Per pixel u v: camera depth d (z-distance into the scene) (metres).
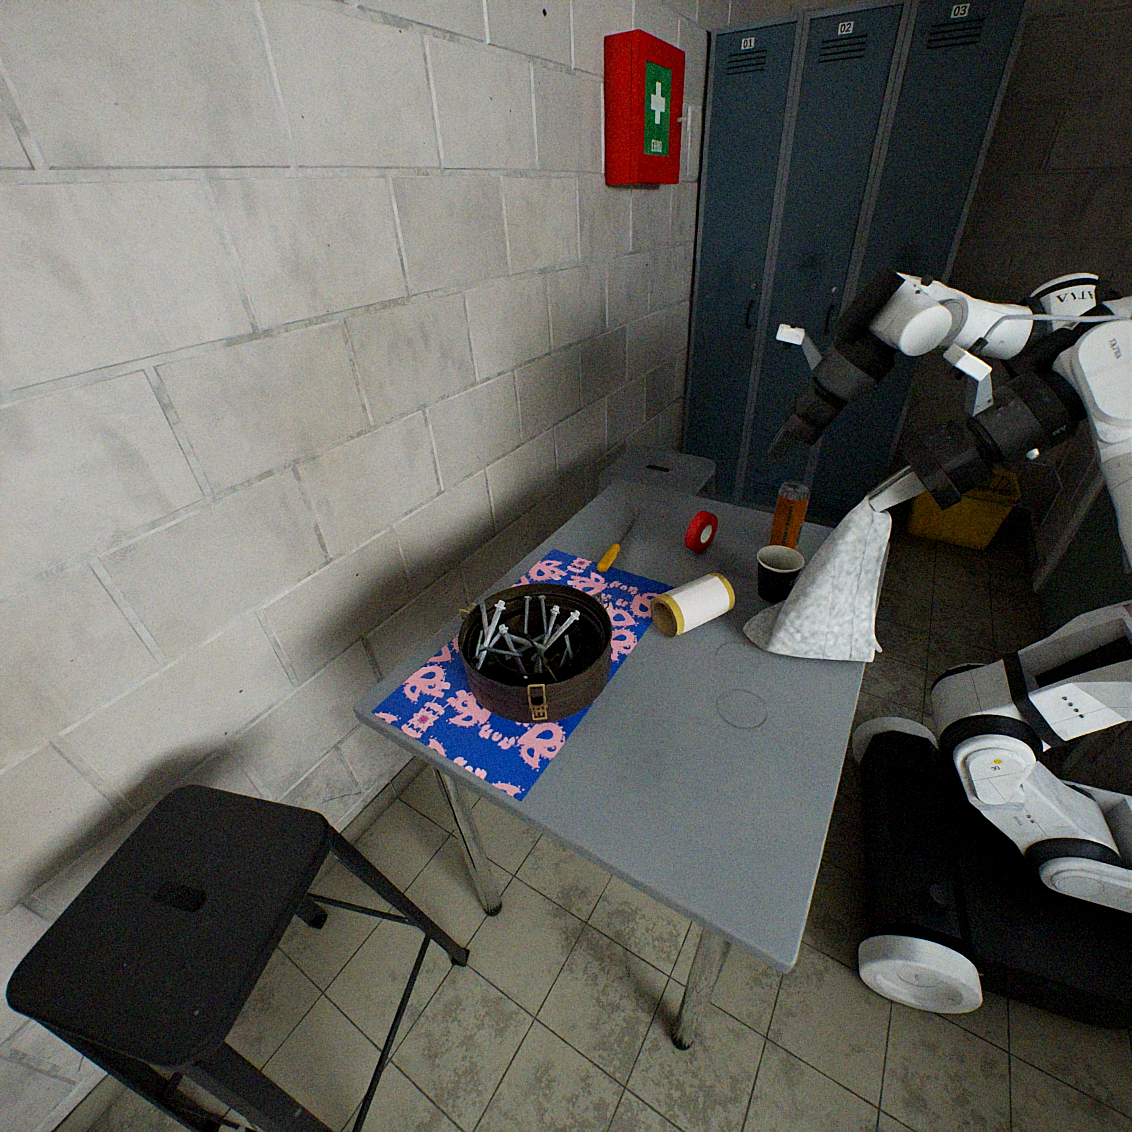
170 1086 0.765
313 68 0.733
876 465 2.102
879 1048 0.925
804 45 1.559
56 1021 0.500
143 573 0.735
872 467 2.114
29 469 0.597
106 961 0.544
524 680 0.691
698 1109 0.873
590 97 1.274
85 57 0.537
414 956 1.084
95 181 0.577
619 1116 0.870
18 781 0.667
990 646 1.747
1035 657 0.829
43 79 0.516
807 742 0.641
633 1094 0.893
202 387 0.735
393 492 1.104
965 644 1.761
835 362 0.713
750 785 0.598
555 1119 0.870
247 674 0.923
